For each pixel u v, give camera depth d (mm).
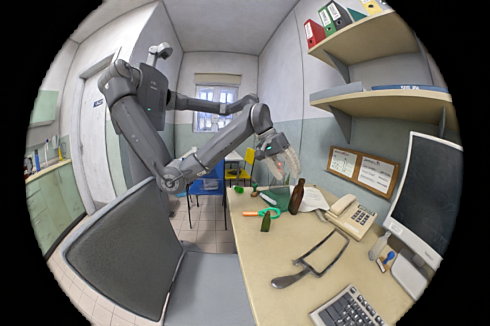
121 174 830
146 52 695
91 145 739
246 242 333
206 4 555
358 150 515
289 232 373
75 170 590
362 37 144
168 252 364
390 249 162
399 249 132
